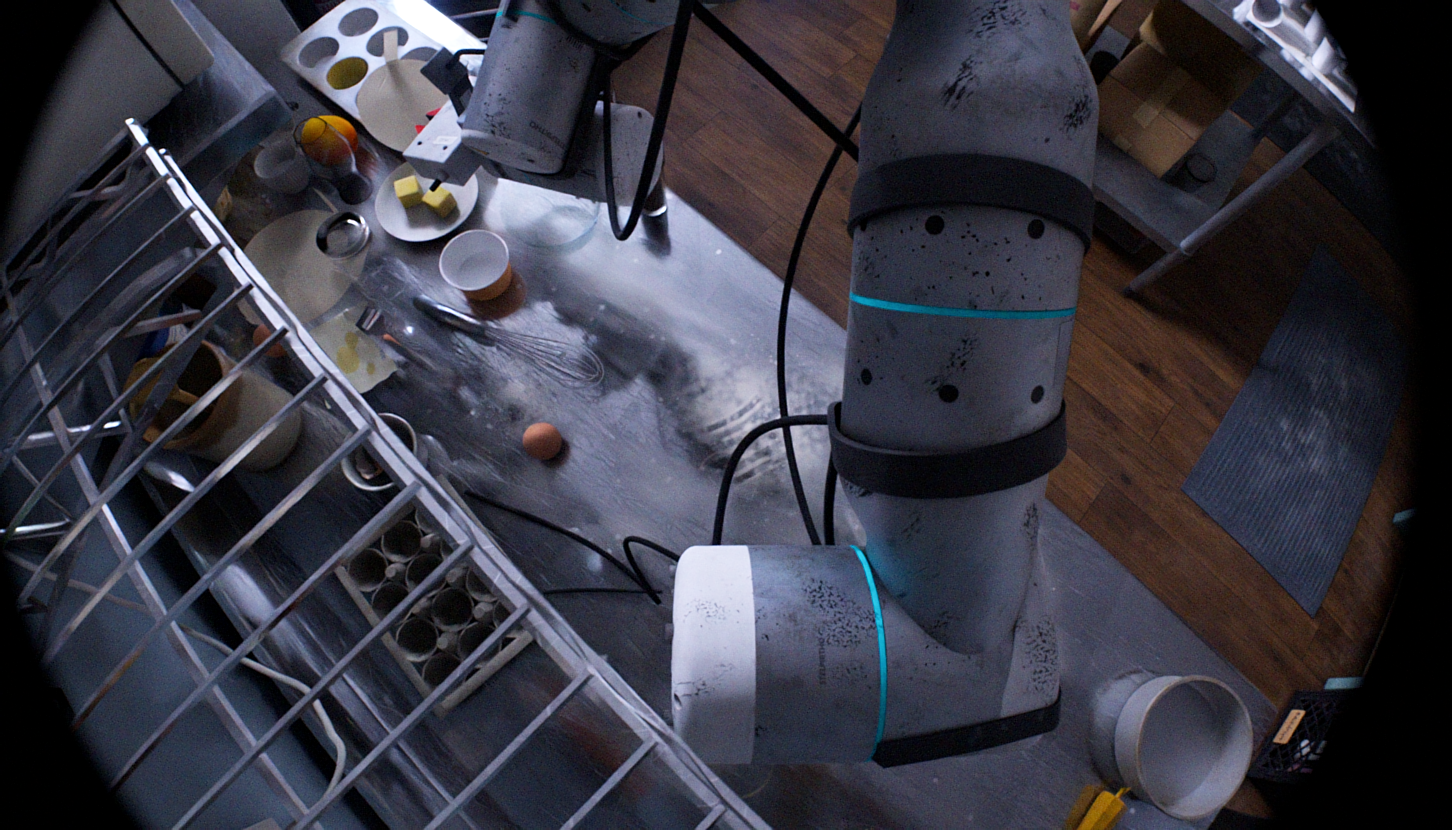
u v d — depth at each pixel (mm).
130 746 391
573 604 705
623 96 2074
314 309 822
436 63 616
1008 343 251
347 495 742
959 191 234
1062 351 263
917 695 294
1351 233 1958
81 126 309
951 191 235
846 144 334
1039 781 644
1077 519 1628
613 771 649
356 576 691
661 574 717
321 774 569
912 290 260
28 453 402
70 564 293
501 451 762
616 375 795
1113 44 1832
